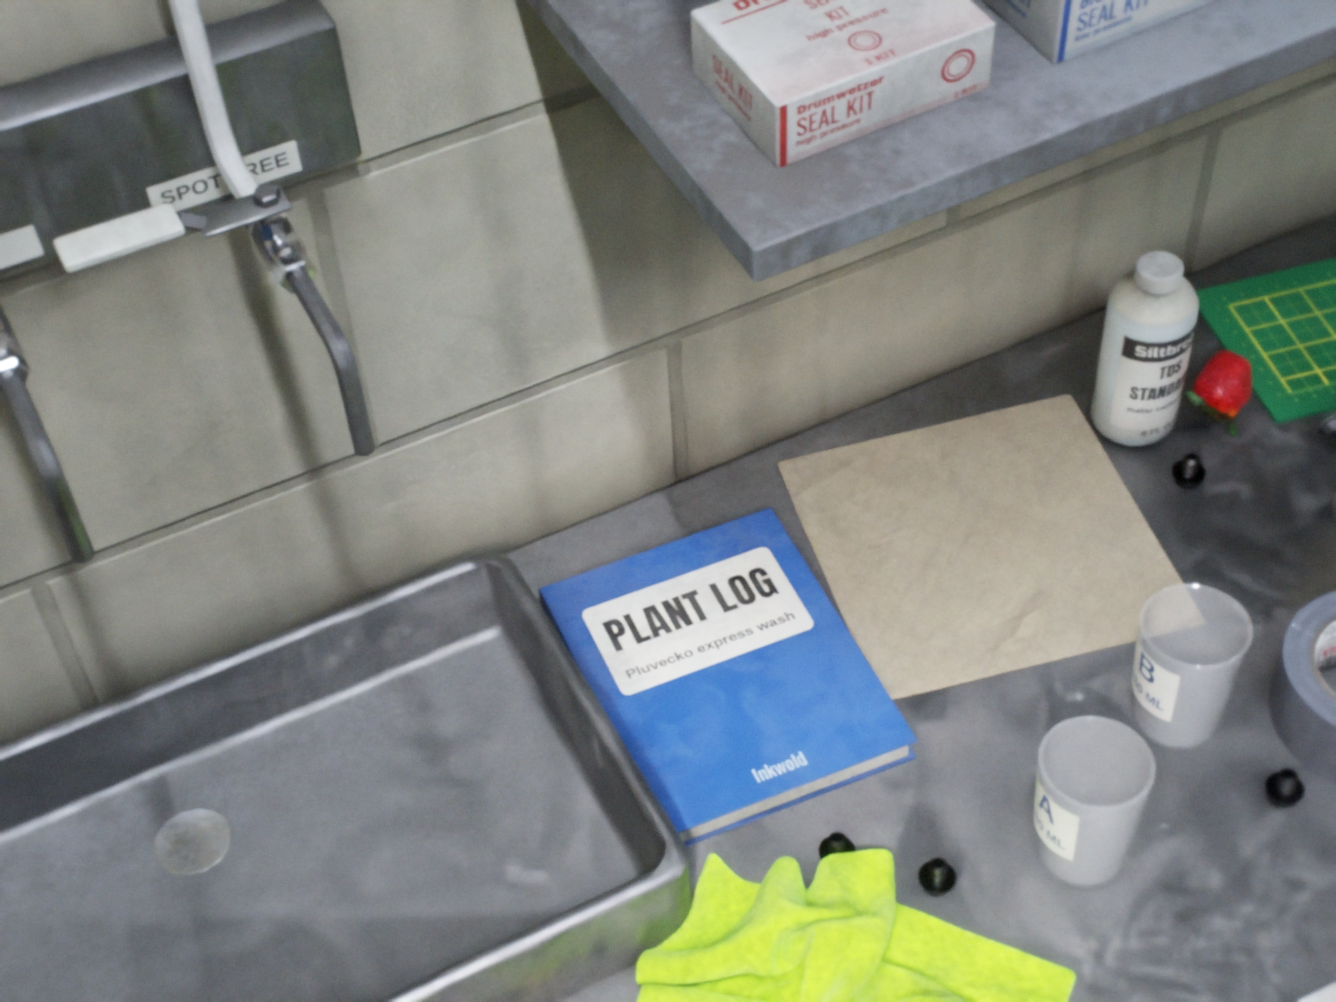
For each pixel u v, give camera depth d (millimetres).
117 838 1186
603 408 1297
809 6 928
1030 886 1141
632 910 1075
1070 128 917
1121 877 1142
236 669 1189
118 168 980
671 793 1171
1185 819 1165
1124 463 1347
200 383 1132
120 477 1152
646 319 1261
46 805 1192
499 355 1223
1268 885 1135
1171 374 1308
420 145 1093
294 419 1182
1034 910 1131
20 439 1103
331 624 1203
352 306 1145
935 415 1385
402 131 1081
